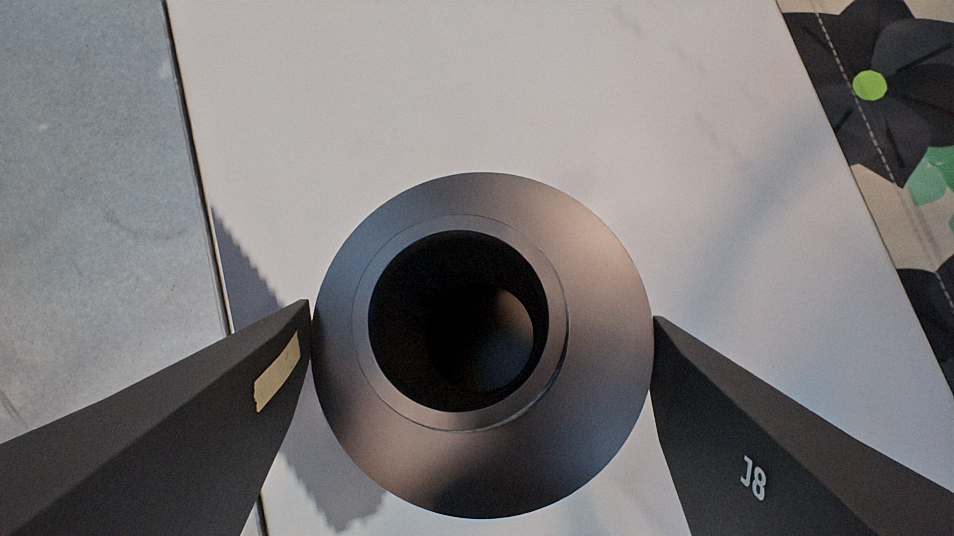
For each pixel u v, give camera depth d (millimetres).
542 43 177
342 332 98
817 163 162
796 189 162
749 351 155
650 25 175
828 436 63
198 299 948
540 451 92
